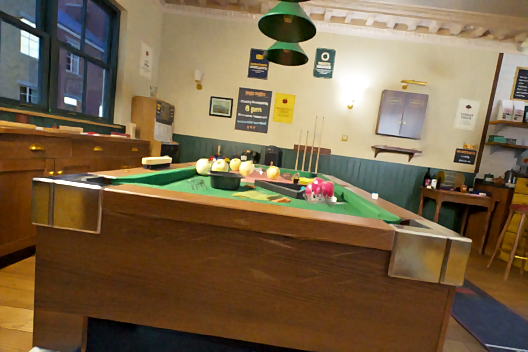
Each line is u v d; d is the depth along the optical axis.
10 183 1.619
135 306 0.672
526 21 3.280
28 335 1.166
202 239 0.647
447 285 0.631
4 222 1.614
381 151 3.813
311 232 0.623
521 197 3.083
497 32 3.478
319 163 3.870
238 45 3.753
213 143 3.909
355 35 3.669
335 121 3.799
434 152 3.782
